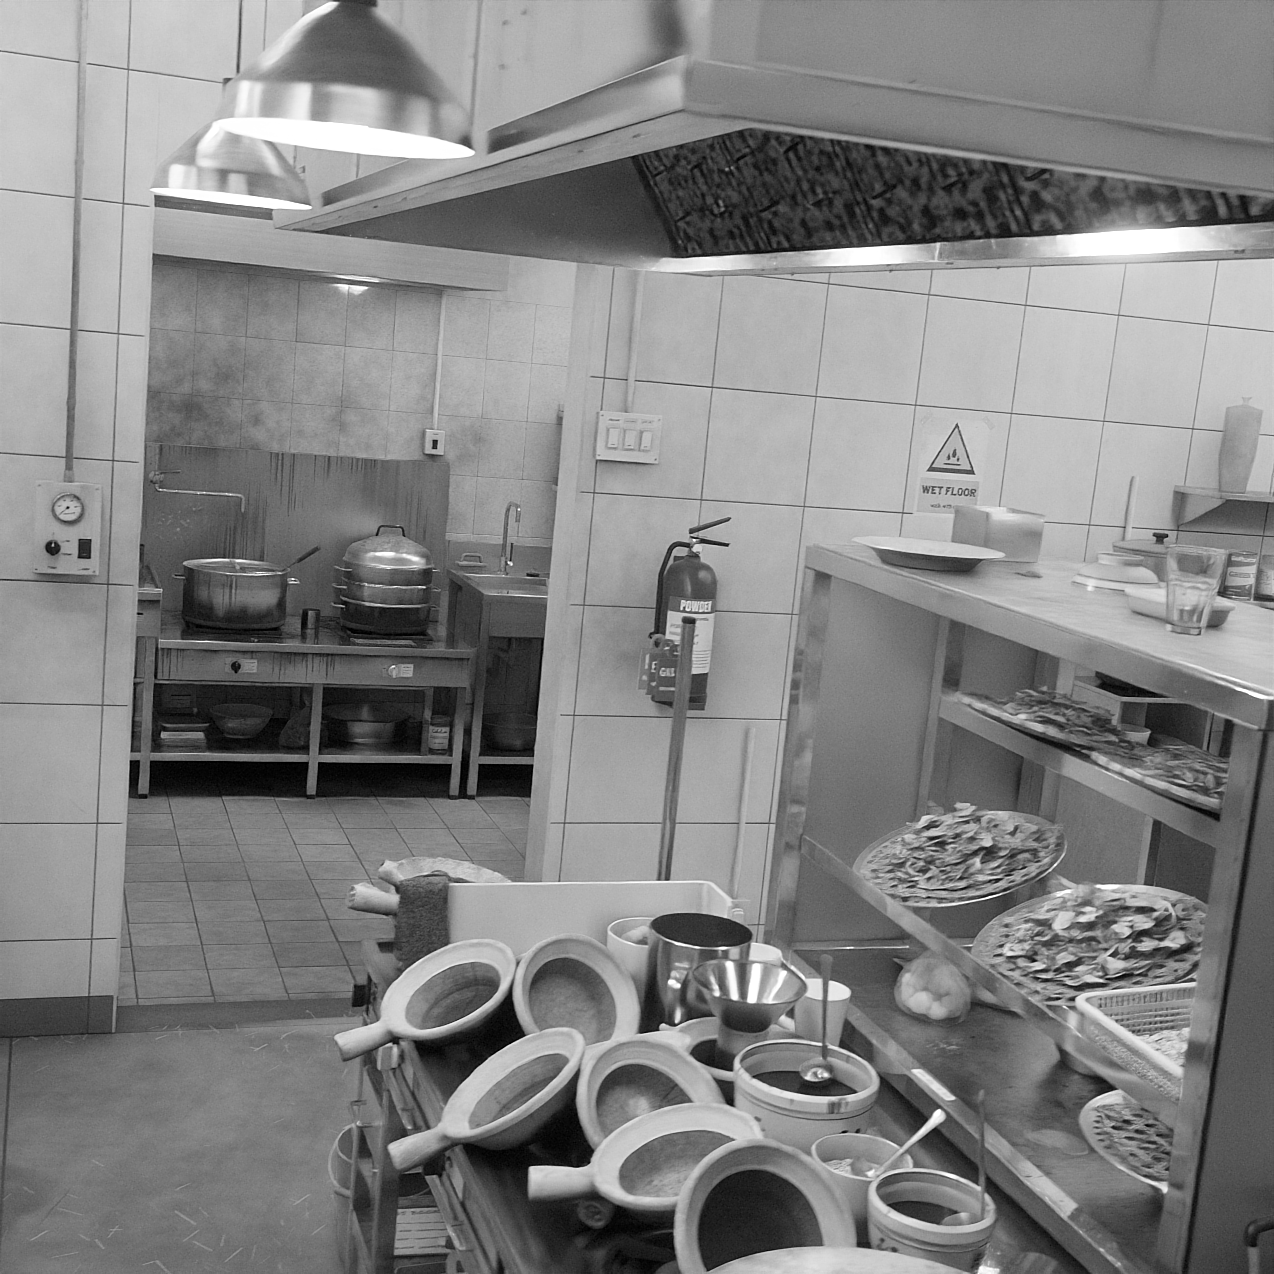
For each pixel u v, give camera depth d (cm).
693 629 321.2
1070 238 203.7
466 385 738.2
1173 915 253.1
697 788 486.5
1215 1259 202.1
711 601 460.2
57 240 408.6
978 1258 210.5
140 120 409.4
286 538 724.4
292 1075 432.0
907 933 322.7
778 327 468.7
